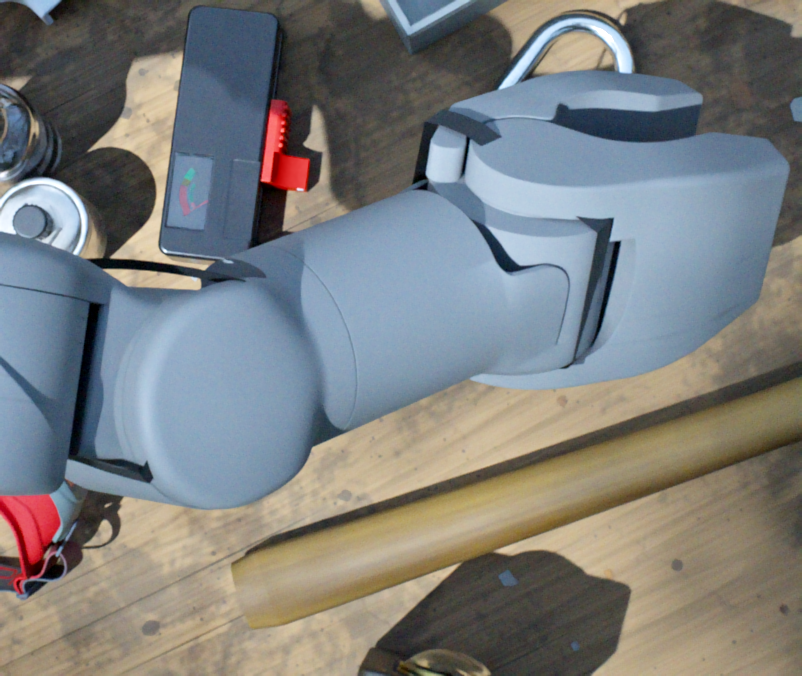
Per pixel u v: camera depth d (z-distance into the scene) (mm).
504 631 966
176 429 685
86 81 1010
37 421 659
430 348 747
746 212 810
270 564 954
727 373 971
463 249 759
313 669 972
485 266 760
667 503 966
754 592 959
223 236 969
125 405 687
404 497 977
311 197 995
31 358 660
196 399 687
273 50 976
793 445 964
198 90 976
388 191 993
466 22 993
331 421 731
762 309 972
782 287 973
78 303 675
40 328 662
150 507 986
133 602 982
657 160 791
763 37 986
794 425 930
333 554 950
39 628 984
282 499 981
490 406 978
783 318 971
